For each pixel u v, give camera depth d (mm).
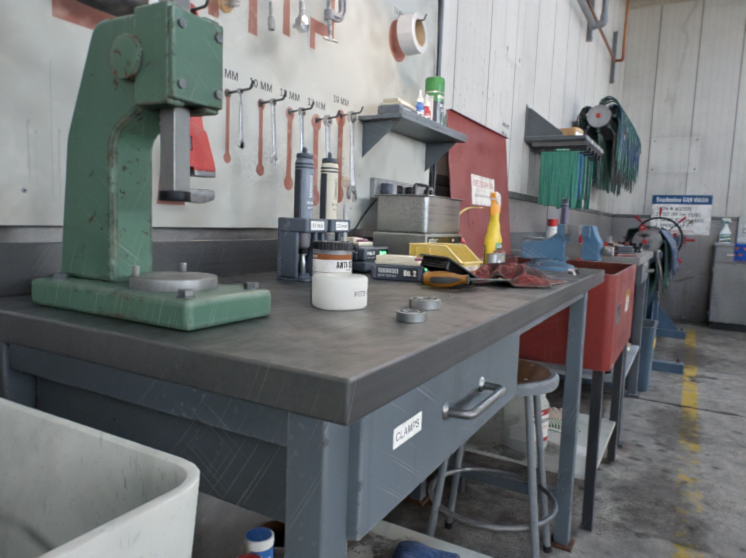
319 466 505
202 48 661
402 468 614
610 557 1779
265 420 541
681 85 6440
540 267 1654
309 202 1126
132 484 401
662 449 2671
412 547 1401
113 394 652
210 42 671
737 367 4369
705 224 6403
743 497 2223
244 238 1244
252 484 594
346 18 1465
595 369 1859
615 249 2842
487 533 1885
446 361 632
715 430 2959
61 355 637
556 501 1655
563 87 3924
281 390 483
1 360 753
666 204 6580
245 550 1047
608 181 4675
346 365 492
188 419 636
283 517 576
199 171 981
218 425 573
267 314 714
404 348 566
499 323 803
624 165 4450
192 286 666
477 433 2278
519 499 2126
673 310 6623
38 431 456
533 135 3136
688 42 6382
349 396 452
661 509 2098
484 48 2480
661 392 3609
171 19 624
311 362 497
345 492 538
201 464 630
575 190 3098
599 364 1851
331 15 1330
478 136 2343
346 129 1506
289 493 525
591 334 1858
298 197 1115
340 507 532
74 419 741
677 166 6509
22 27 780
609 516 2030
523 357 1973
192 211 1066
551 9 3451
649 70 6587
